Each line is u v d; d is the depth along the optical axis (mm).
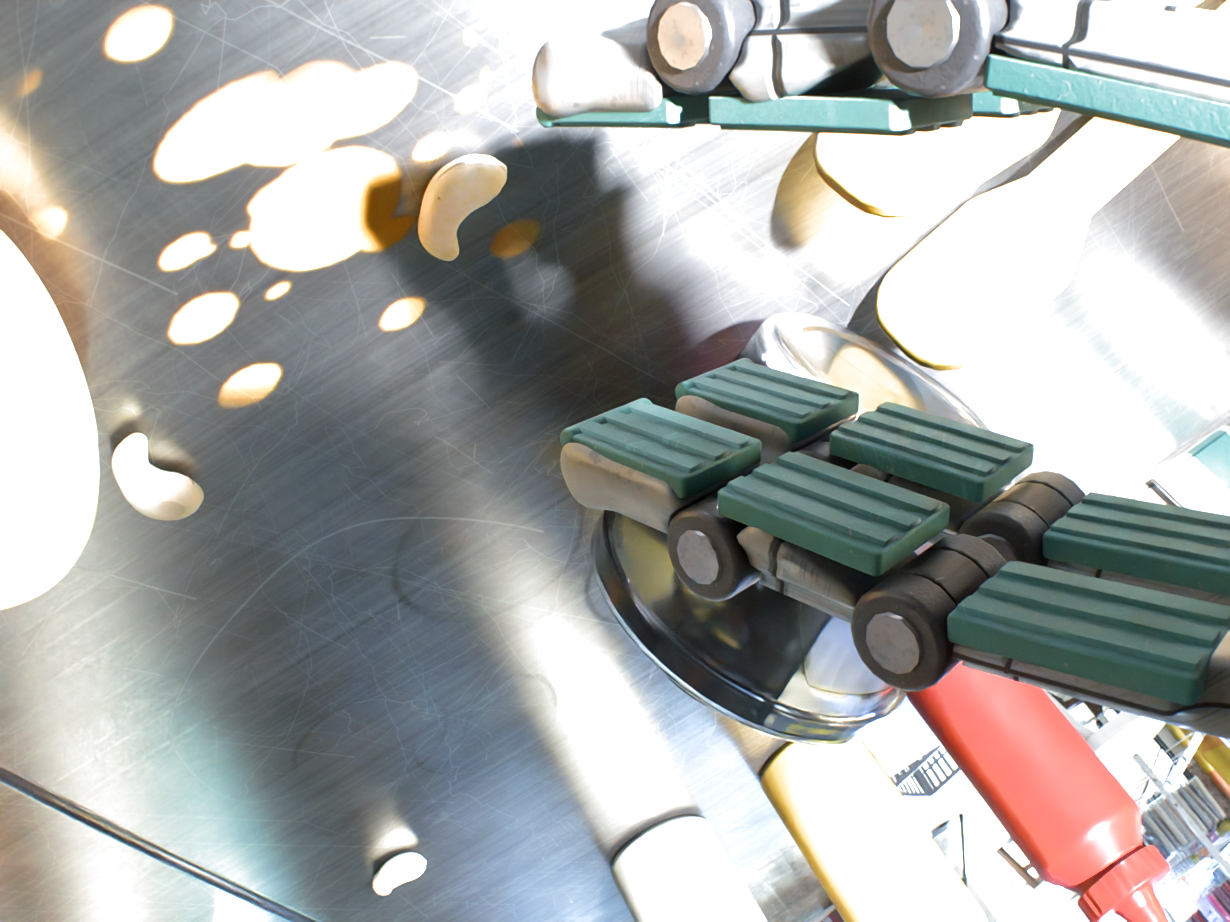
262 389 252
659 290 289
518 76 229
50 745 298
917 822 489
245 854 380
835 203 296
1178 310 423
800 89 120
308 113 212
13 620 262
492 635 357
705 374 194
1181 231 385
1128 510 149
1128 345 422
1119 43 94
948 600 133
